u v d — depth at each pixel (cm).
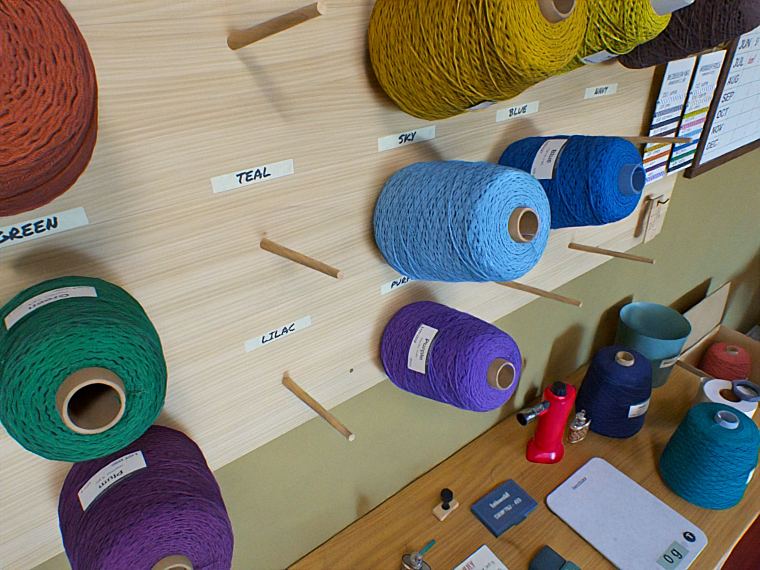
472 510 92.6
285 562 84.6
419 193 52.3
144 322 36.2
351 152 54.5
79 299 34.4
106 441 31.5
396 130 56.9
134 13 37.7
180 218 46.2
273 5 43.4
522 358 105.4
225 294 52.4
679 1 47.7
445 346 59.6
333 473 82.2
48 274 41.5
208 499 43.3
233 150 46.5
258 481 72.2
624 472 99.7
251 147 47.5
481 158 67.3
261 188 49.8
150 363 32.6
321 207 55.1
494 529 88.8
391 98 49.7
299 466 76.3
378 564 85.4
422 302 69.3
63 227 40.7
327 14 46.5
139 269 45.9
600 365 102.4
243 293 53.7
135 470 43.7
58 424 29.9
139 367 32.1
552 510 91.4
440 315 64.1
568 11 38.9
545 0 37.6
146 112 40.9
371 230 60.9
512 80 41.1
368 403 80.1
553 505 92.0
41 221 39.6
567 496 93.5
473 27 38.7
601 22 51.3
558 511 90.9
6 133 21.6
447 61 41.9
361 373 70.9
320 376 66.1
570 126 76.3
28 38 21.6
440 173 52.2
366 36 49.8
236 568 77.4
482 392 58.3
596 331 122.8
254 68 44.6
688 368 126.0
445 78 43.4
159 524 39.3
